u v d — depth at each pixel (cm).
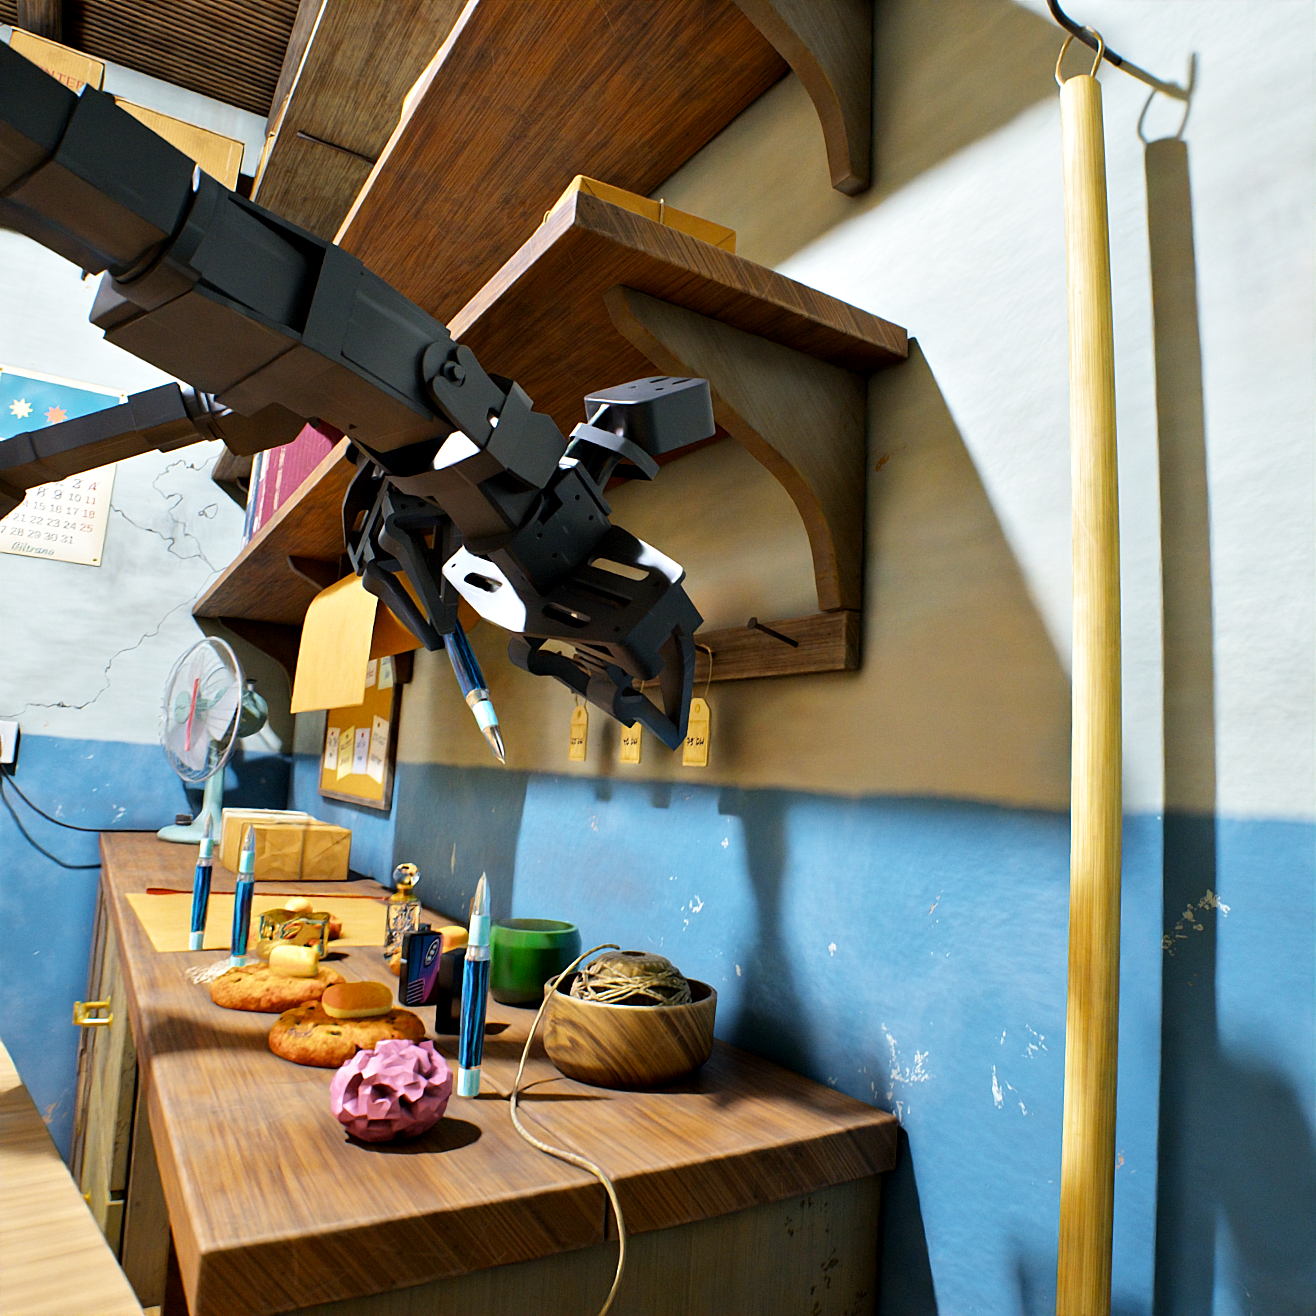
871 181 68.9
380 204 102.5
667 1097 56.2
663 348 56.9
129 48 202.9
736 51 77.4
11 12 192.3
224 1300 34.7
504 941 75.8
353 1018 61.4
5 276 192.8
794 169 77.5
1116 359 49.8
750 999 68.5
